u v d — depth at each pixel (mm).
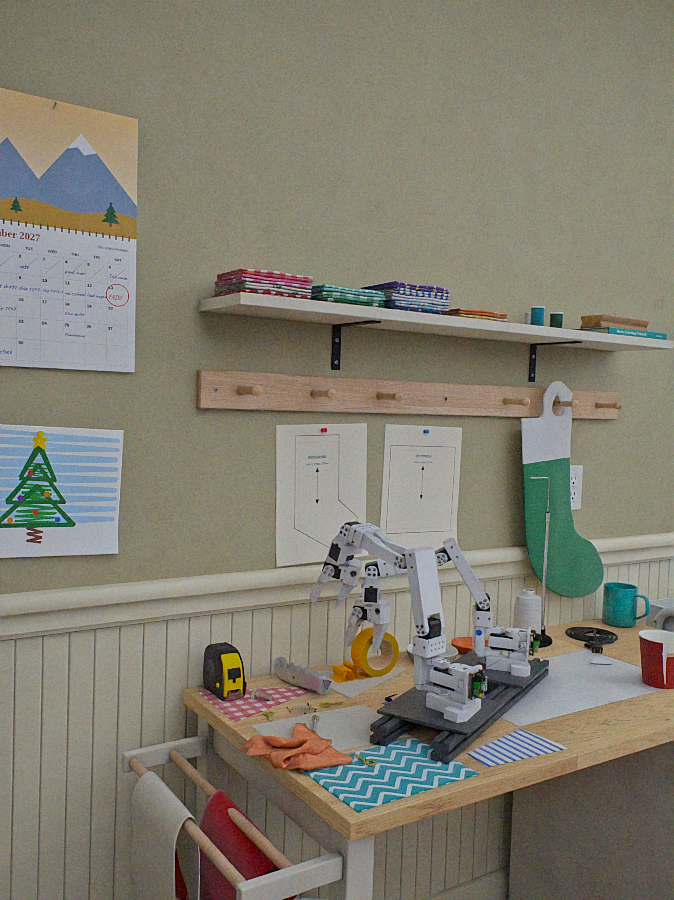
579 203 2022
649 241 2176
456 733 1266
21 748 1377
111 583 1442
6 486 1335
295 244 1597
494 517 1936
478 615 1554
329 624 1700
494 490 1930
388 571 1562
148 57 1416
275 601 1608
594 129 2033
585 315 2061
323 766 1190
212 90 1483
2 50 1291
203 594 1518
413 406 1758
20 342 1325
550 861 1875
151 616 1470
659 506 2275
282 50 1554
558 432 1958
